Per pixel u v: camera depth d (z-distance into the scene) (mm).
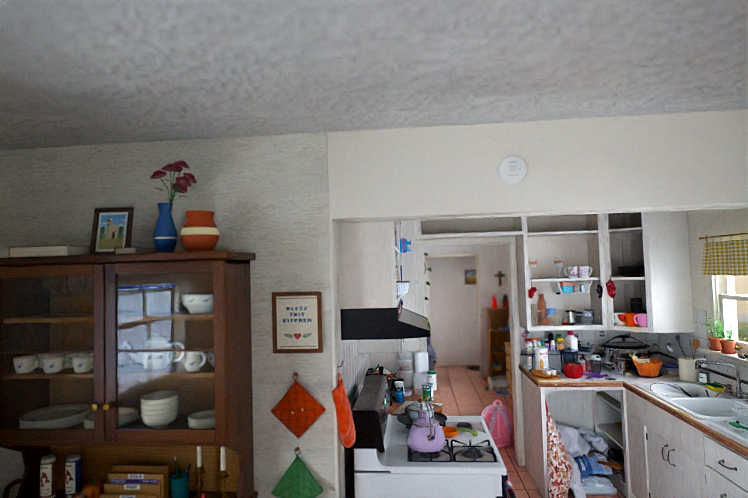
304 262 2152
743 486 2298
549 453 3617
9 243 2285
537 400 3782
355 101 1782
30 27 1193
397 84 1637
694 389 3433
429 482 2153
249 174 2193
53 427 1930
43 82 1530
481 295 7871
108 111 1822
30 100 1686
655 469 3223
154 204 2228
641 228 3808
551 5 1158
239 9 1135
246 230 2183
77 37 1245
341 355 2235
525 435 4254
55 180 2277
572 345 4086
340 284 2267
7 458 2239
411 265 3772
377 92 1705
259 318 2159
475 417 2850
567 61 1483
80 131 2059
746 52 1457
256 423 2140
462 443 2351
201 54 1368
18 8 1110
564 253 4355
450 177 2110
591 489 3703
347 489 2400
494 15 1201
